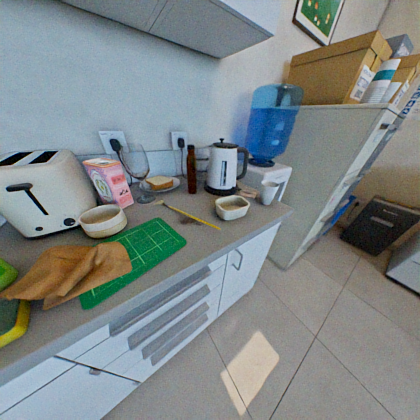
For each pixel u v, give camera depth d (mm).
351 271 1371
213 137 863
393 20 1217
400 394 744
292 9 759
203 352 836
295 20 787
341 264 1434
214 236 420
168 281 308
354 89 713
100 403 483
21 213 325
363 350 884
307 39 911
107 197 496
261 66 817
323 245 1650
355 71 655
